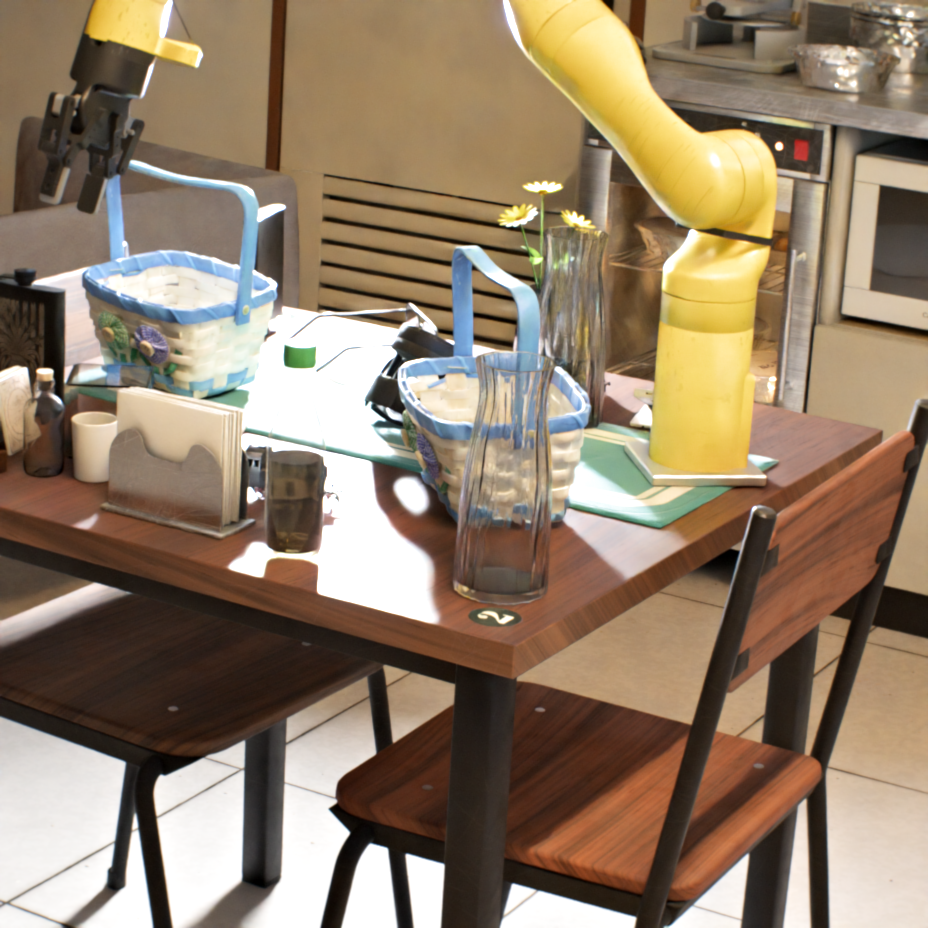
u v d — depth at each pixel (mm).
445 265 5109
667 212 2386
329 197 5209
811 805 2606
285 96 5171
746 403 2444
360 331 2945
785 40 4221
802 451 2577
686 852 2332
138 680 2655
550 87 4856
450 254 5063
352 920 3116
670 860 2208
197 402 2228
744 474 2444
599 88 2407
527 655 2034
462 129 4978
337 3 5053
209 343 2583
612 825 2381
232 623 2831
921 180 3966
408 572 2162
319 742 3637
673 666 3999
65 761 3517
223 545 2201
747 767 2527
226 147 5277
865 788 3583
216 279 2706
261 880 3181
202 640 2776
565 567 2197
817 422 2685
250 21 5170
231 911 3119
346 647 2157
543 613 2085
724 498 2411
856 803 3531
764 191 2382
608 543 2265
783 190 4041
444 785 2447
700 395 2419
